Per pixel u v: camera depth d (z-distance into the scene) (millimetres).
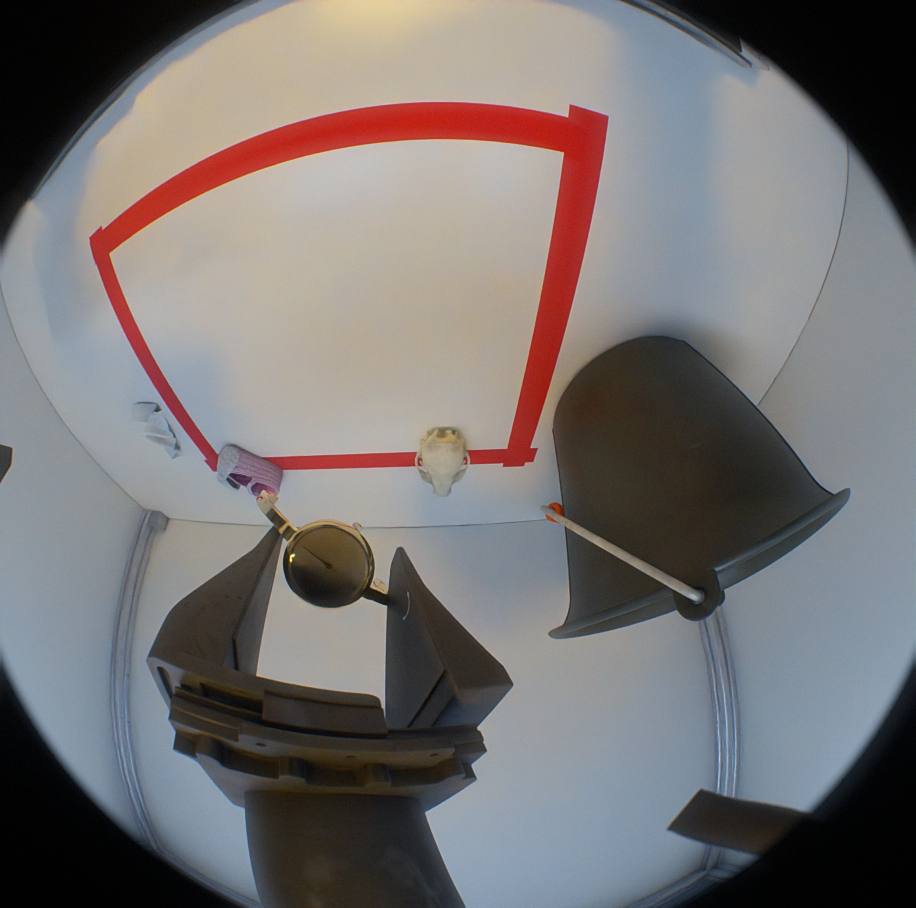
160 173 90
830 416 202
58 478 232
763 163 87
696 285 218
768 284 194
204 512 510
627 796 238
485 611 477
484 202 178
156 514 501
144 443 334
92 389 228
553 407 350
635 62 59
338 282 220
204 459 379
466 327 265
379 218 182
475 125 129
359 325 254
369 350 276
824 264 136
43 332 115
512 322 263
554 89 99
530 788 280
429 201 176
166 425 308
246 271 194
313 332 253
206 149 95
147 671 305
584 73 82
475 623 464
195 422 319
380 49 69
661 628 436
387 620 126
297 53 54
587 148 136
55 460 225
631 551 178
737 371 301
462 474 383
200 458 376
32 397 148
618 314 254
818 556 211
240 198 142
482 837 217
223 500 473
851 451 165
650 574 134
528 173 158
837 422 189
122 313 174
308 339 258
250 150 113
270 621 439
